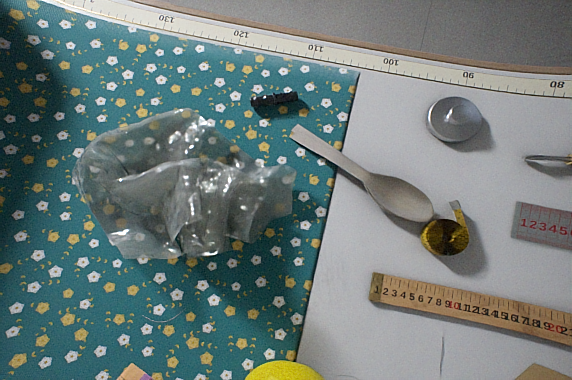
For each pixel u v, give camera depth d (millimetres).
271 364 347
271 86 449
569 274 410
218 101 445
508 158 436
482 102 449
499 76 455
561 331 393
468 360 391
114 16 464
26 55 452
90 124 437
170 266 405
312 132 438
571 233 416
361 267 408
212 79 450
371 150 436
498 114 446
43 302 397
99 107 441
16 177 423
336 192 425
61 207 417
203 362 386
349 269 408
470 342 395
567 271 411
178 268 405
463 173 431
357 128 441
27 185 421
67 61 452
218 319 395
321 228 416
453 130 430
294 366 342
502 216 422
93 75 449
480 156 436
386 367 389
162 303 398
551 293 406
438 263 411
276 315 396
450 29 1481
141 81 448
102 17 465
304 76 453
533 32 1477
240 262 407
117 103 442
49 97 442
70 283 401
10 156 427
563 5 1493
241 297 400
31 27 458
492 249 414
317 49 460
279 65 455
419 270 409
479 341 395
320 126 440
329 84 451
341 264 409
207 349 389
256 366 386
